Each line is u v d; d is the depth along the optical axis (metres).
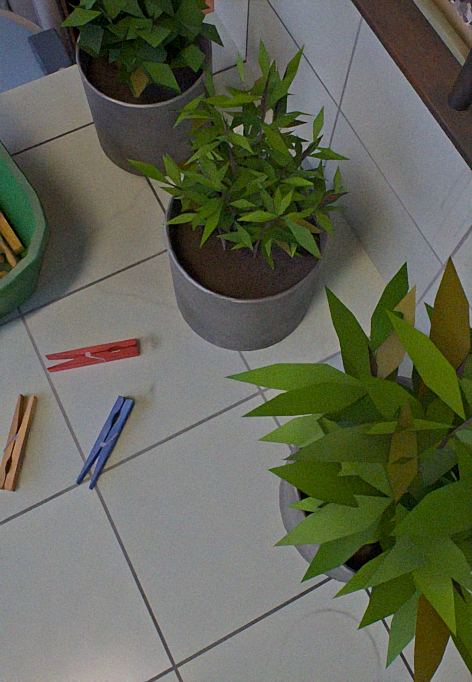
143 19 0.478
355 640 0.486
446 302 0.338
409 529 0.265
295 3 0.508
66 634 0.481
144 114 0.524
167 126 0.543
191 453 0.527
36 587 0.491
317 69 0.521
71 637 0.481
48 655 0.477
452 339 0.337
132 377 0.545
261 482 0.521
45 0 1.058
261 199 0.395
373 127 0.481
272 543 0.506
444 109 0.334
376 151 0.492
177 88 0.493
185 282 0.471
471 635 0.307
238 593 0.494
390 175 0.488
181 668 0.477
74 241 0.584
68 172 0.606
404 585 0.342
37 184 0.601
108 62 0.558
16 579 0.492
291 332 0.560
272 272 0.490
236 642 0.483
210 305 0.477
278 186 0.421
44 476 0.517
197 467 0.523
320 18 0.483
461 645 0.307
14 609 0.486
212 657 0.479
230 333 0.518
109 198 0.598
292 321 0.530
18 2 1.173
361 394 0.331
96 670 0.474
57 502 0.511
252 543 0.506
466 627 0.309
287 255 0.495
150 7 0.489
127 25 0.489
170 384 0.544
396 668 0.481
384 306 0.326
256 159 0.402
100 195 0.599
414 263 0.514
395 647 0.338
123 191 0.601
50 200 0.596
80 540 0.503
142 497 0.514
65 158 0.611
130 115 0.526
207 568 0.499
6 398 0.536
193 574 0.497
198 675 0.475
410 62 0.343
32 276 0.509
